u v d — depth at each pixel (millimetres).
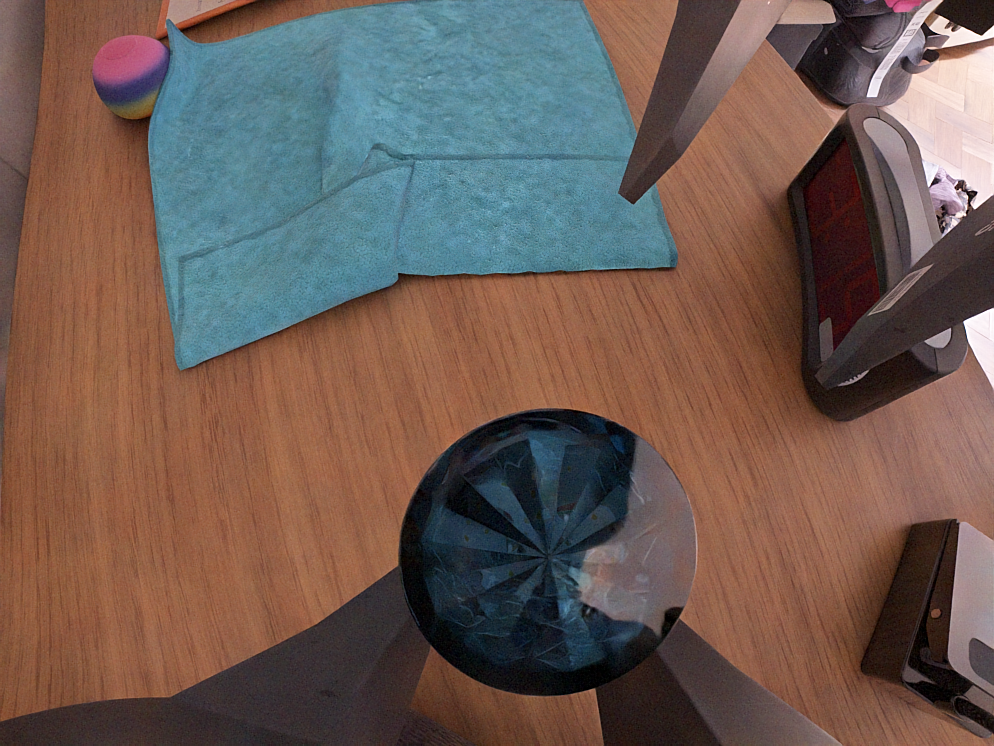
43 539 178
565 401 217
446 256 229
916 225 176
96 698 159
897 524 206
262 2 305
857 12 1217
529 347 224
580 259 234
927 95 1510
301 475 199
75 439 194
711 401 221
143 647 168
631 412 217
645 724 62
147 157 250
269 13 300
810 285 236
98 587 174
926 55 1295
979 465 219
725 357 229
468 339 223
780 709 50
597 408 217
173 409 203
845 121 203
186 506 190
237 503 193
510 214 241
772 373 228
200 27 294
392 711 65
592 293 235
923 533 194
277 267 218
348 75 249
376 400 212
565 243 236
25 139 283
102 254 227
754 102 294
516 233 237
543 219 241
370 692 53
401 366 217
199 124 256
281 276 215
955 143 1426
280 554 188
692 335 231
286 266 216
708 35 79
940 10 78
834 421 222
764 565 198
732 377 226
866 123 202
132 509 187
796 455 215
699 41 80
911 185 185
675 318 233
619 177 254
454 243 233
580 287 235
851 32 1238
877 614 191
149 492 190
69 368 205
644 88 287
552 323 228
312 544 190
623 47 301
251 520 191
